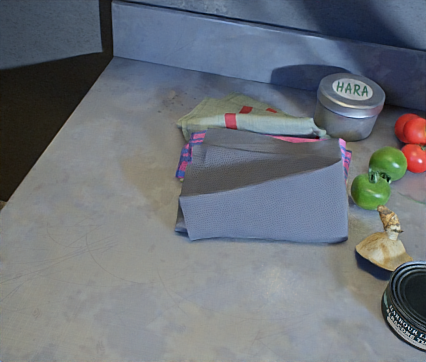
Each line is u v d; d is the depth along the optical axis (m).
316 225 0.562
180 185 0.629
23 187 0.604
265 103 0.781
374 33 0.774
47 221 0.568
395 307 0.484
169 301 0.503
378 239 0.546
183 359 0.459
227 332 0.483
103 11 0.838
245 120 0.655
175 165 0.656
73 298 0.497
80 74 0.923
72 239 0.551
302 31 0.770
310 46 0.771
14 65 0.939
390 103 0.803
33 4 0.855
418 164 0.661
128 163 0.651
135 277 0.521
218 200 0.555
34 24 0.878
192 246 0.558
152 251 0.548
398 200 0.641
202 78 0.820
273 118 0.645
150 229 0.571
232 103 0.757
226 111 0.738
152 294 0.508
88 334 0.470
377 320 0.506
